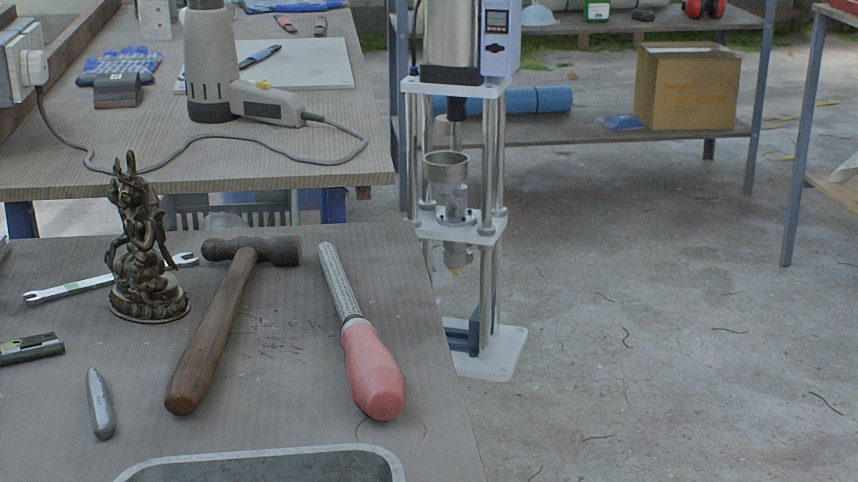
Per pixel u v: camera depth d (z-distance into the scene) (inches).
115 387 31.34
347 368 30.49
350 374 30.00
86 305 36.51
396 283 38.10
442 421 29.54
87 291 37.57
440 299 98.29
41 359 32.95
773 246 120.64
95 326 35.03
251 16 91.03
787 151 153.69
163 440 28.70
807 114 108.14
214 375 31.98
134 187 34.19
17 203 54.78
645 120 136.77
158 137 57.73
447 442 28.57
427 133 92.27
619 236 123.58
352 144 56.40
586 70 201.23
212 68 58.88
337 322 35.24
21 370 32.31
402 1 120.68
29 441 28.68
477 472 27.27
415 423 29.45
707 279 112.28
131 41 81.47
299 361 32.77
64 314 35.87
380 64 206.44
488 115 85.03
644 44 138.44
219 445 28.47
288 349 33.50
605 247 120.52
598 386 91.64
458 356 95.10
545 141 129.94
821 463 80.81
